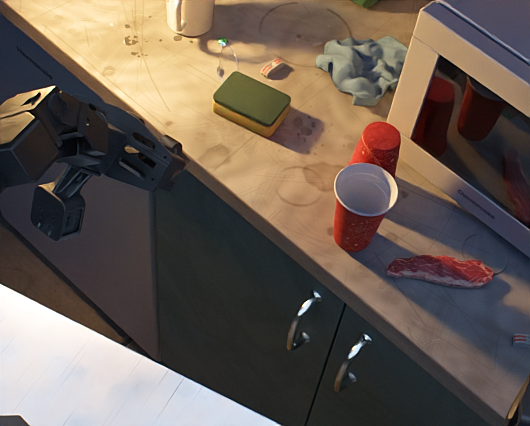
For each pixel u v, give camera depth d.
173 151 0.876
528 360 1.037
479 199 1.114
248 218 1.117
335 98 1.242
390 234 1.112
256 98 1.168
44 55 1.314
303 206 1.111
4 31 1.361
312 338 1.251
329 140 1.190
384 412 1.235
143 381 0.990
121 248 1.582
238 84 1.177
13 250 1.993
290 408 1.469
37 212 0.825
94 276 1.787
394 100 1.112
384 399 1.211
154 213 1.400
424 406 1.144
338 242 1.075
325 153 1.174
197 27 1.244
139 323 1.769
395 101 1.112
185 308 1.525
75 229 0.830
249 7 1.325
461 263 1.094
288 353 1.340
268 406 1.534
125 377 0.988
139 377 0.992
